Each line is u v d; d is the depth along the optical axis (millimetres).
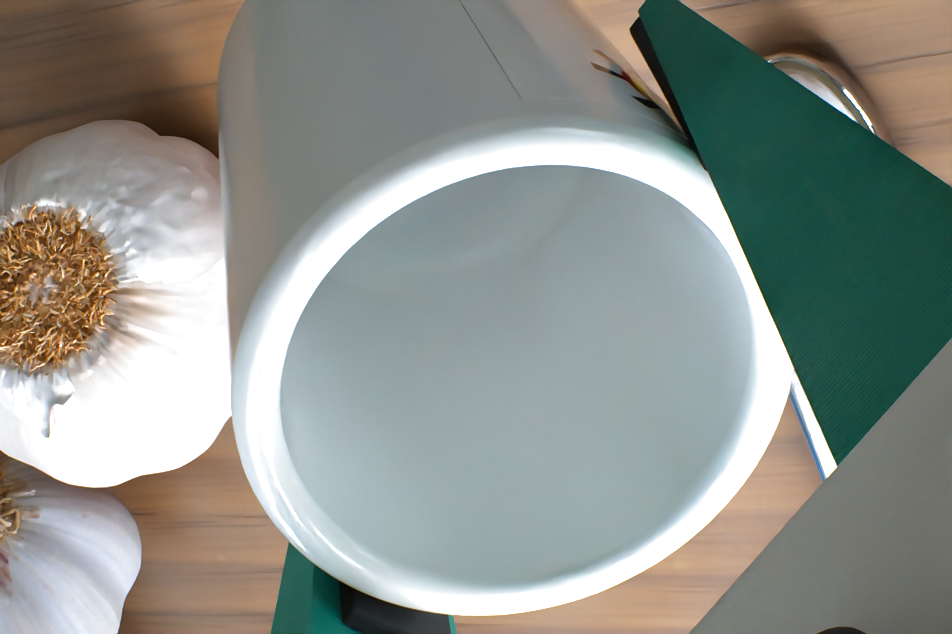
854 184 109
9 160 294
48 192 278
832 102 244
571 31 162
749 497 280
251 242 149
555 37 158
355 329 188
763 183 121
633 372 174
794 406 264
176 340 272
